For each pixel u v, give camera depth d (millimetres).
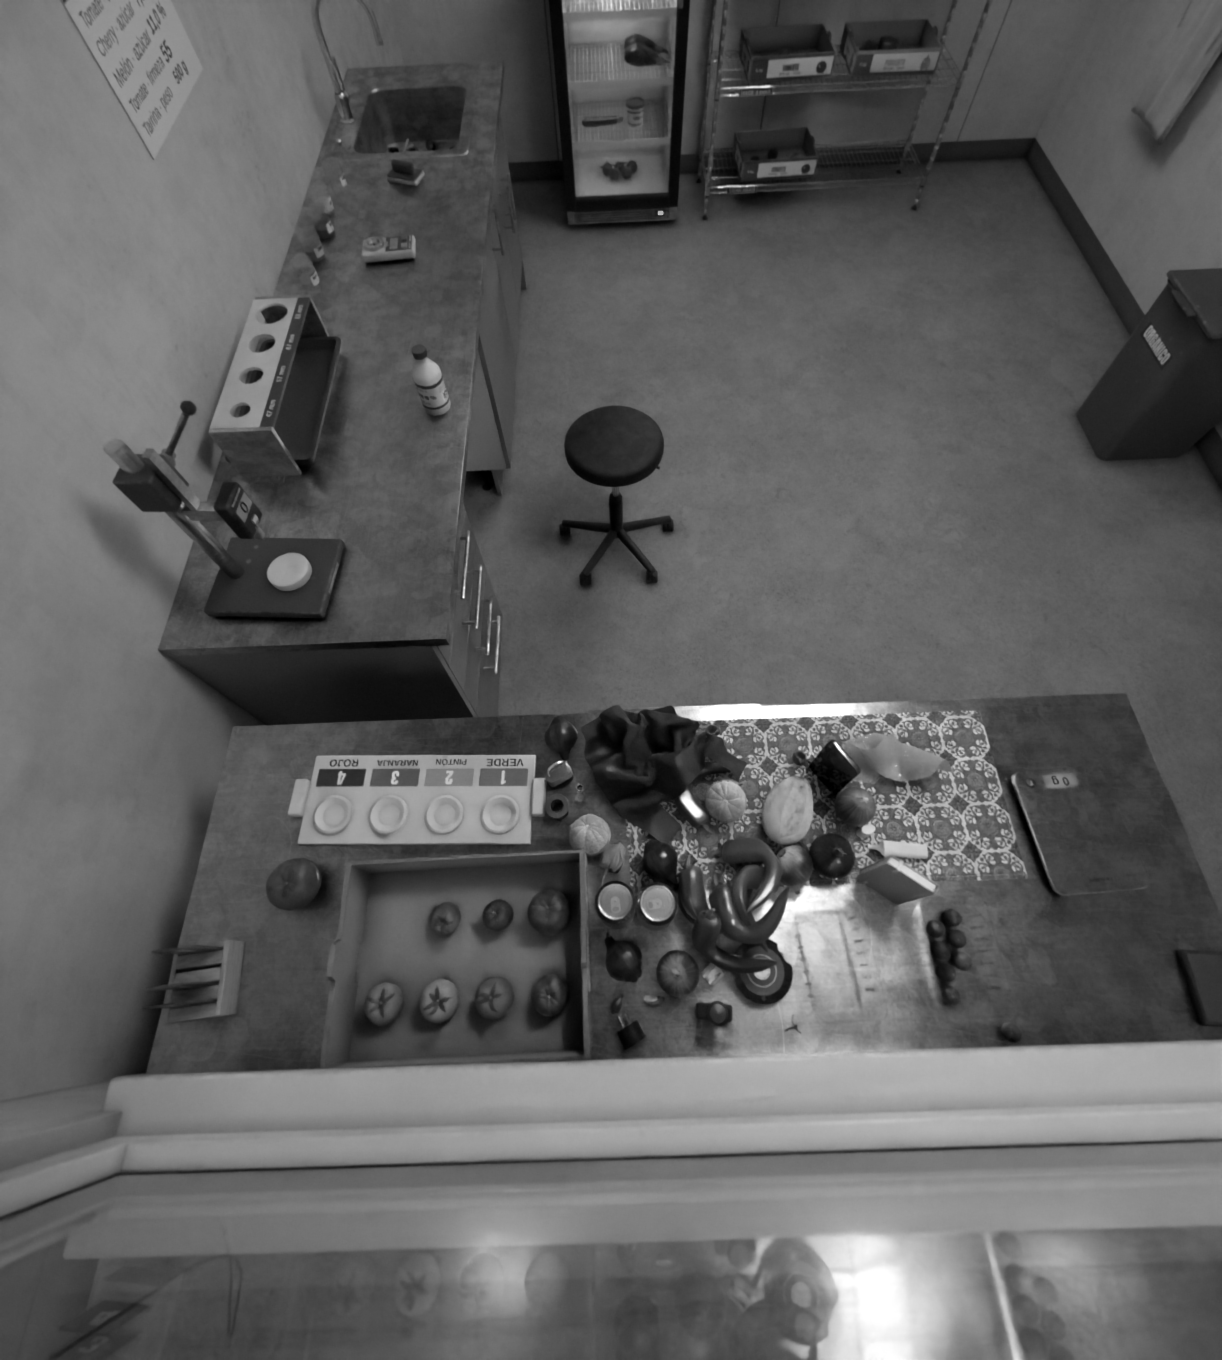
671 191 3337
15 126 1073
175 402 1442
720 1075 845
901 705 1264
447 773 1218
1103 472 2665
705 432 2826
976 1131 770
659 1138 775
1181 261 2749
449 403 1641
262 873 1152
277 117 1951
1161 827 1146
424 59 3252
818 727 1246
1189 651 2288
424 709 1688
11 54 1070
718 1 3092
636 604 2438
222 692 1555
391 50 3069
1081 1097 824
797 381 2953
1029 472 2675
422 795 1200
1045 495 2619
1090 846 1117
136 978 1264
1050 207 3504
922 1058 847
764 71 3001
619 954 1022
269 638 1359
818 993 1043
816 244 3412
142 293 1353
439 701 1644
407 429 1623
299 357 1751
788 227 3487
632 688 2282
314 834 1173
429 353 1750
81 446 1181
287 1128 832
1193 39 2526
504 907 1072
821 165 3731
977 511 2592
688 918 1077
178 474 1167
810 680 2277
